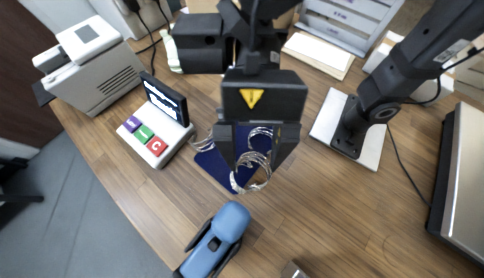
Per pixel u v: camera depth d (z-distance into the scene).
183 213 0.305
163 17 0.577
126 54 0.369
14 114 0.989
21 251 0.901
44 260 0.887
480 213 0.243
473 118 0.337
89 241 0.950
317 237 0.288
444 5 0.143
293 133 0.195
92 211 1.034
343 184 0.332
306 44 0.524
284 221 0.301
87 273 0.870
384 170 0.345
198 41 0.164
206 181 0.335
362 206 0.311
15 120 1.009
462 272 0.253
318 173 0.343
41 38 0.911
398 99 0.248
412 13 2.401
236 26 0.149
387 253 0.272
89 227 0.988
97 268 0.885
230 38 0.181
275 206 0.314
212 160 0.350
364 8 0.433
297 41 0.530
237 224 0.128
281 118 0.127
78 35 0.332
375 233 0.288
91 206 1.049
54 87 0.293
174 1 0.622
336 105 0.411
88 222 1.001
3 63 0.831
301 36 0.545
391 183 0.331
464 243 0.223
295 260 0.271
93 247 0.936
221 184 0.328
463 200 0.253
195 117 0.403
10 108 0.957
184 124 0.340
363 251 0.275
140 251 0.940
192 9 0.527
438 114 0.418
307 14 0.555
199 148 0.367
